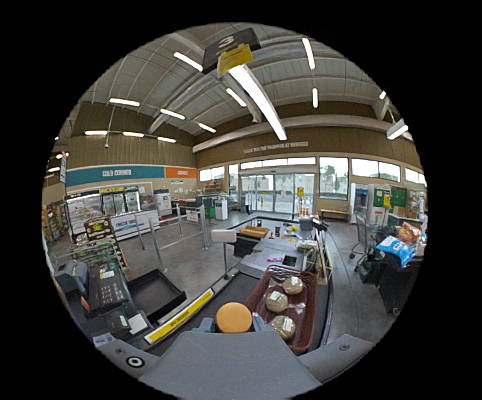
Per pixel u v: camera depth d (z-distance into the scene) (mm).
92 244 913
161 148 6131
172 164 7039
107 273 420
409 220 1035
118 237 2754
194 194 8913
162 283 751
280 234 1314
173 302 550
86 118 1755
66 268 186
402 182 1953
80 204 2712
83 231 2612
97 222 991
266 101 898
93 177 3180
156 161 6070
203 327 70
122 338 172
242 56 300
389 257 595
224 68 381
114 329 168
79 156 2266
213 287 570
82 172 2607
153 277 780
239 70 507
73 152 1878
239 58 315
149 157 5642
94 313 169
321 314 337
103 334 140
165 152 6445
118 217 2747
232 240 575
